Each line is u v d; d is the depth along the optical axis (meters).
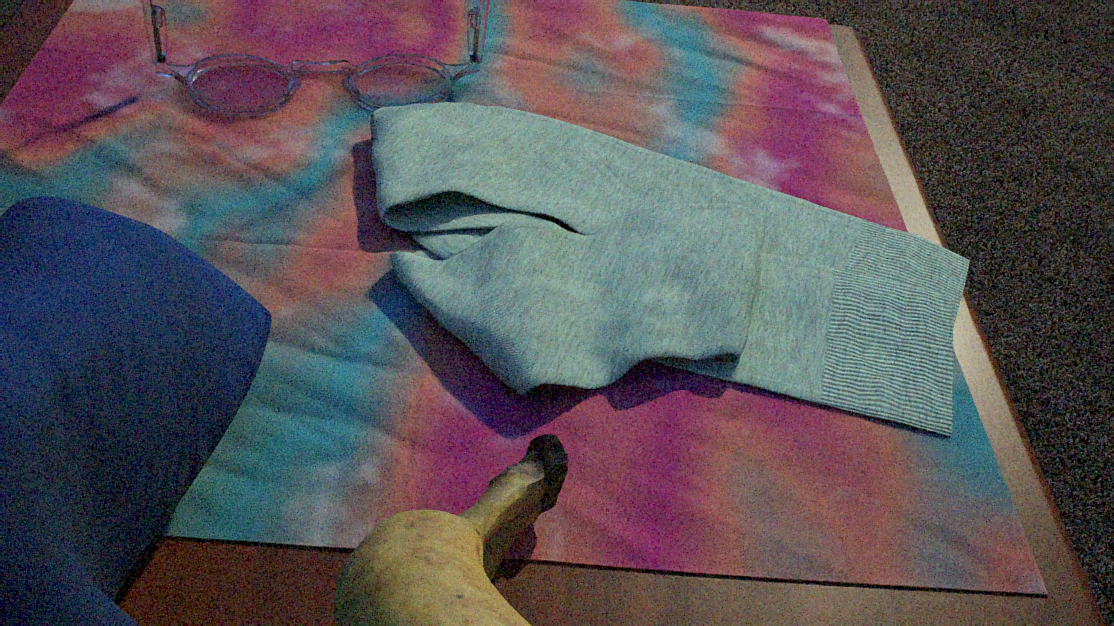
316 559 0.334
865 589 0.345
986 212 1.469
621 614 0.330
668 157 0.507
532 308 0.399
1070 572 0.357
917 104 1.664
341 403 0.380
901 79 1.720
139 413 0.293
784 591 0.341
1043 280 1.379
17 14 0.554
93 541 0.281
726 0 1.863
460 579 0.254
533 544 0.345
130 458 0.292
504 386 0.393
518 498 0.319
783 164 0.516
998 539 0.363
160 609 0.316
